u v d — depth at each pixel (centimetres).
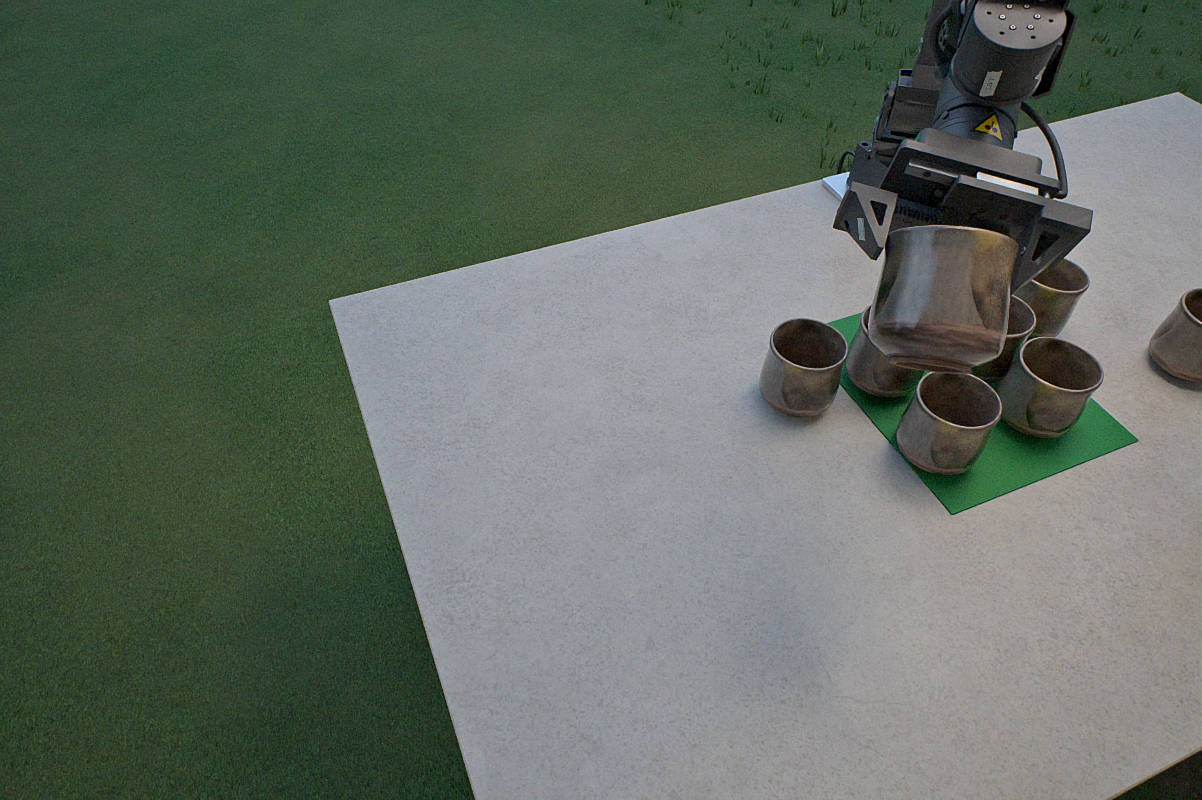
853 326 99.7
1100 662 70.8
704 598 74.6
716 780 63.8
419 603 74.0
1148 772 64.5
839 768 64.5
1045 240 53.0
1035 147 129.4
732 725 66.8
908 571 76.7
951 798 63.1
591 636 72.0
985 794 63.3
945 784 63.8
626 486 83.2
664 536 79.1
